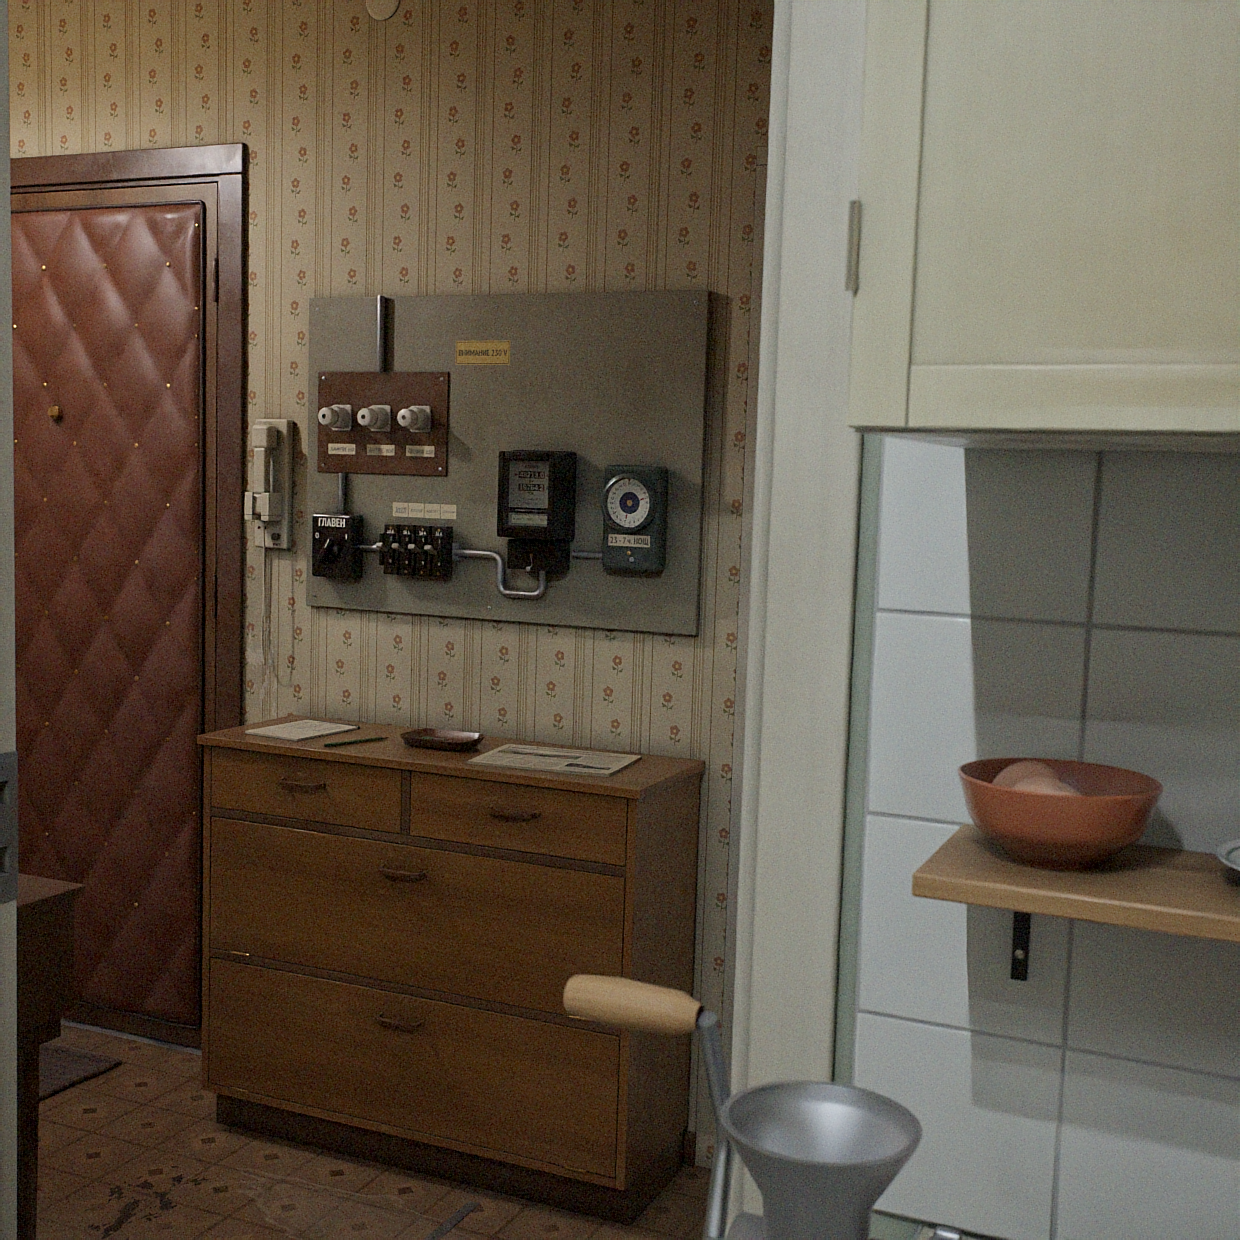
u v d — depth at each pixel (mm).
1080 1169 1090
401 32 3203
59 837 3749
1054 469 1060
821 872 1146
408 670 3318
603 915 2787
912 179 767
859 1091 838
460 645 3259
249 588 3476
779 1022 1169
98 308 3569
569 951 2822
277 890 3087
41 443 3672
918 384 773
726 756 3028
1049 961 1087
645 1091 2878
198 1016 3626
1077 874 961
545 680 3182
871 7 768
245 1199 2924
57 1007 1991
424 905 2945
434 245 3210
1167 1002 1057
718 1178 840
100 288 3569
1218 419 717
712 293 2965
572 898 2810
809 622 1135
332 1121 3130
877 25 768
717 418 2981
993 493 1078
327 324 3311
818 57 1100
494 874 2875
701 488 2987
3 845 1643
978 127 754
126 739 3636
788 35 1121
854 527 1117
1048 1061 1093
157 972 3662
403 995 2981
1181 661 1035
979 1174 1120
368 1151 3098
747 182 2919
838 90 1095
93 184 3570
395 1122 3011
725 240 2946
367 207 3270
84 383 3604
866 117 774
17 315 3684
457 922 2917
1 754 1631
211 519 3508
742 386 2955
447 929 2927
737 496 2976
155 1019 3681
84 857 3721
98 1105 3329
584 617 3111
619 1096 2802
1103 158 732
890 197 772
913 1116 806
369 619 3349
